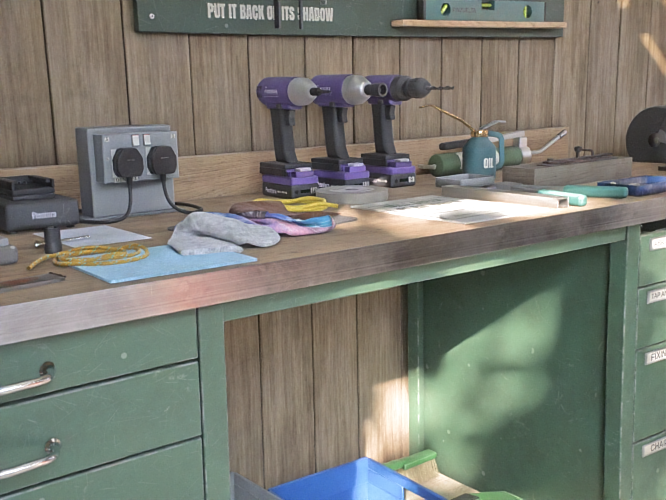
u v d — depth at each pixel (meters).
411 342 2.357
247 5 1.953
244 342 2.094
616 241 1.792
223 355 1.260
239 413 2.113
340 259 1.322
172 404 1.221
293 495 2.007
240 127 2.008
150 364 1.193
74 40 1.759
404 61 2.272
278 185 1.915
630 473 1.919
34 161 1.744
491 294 2.135
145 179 1.665
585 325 1.934
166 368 1.210
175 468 1.239
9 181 1.549
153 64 1.863
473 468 2.264
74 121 1.779
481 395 2.207
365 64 2.198
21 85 1.711
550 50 2.598
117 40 1.811
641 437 1.927
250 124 2.030
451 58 2.370
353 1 2.124
